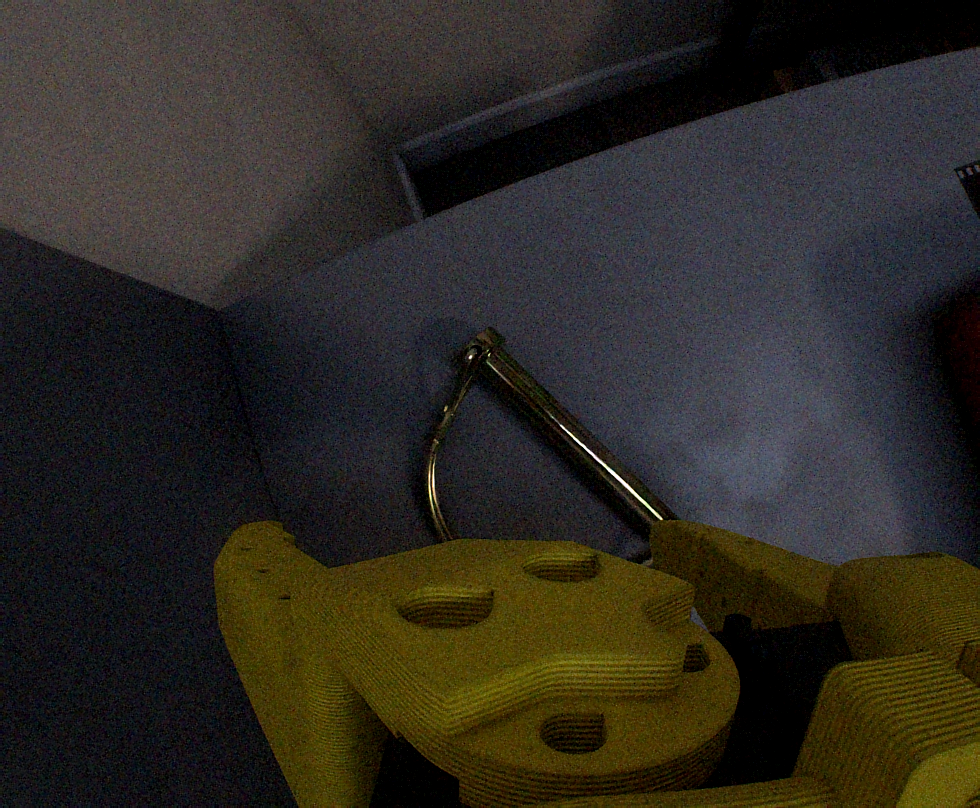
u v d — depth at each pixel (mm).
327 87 671
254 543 79
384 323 183
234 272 261
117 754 82
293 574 67
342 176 572
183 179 238
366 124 889
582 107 1115
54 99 156
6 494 85
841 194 163
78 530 99
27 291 105
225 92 322
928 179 158
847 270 161
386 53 802
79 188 162
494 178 1130
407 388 179
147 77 227
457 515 173
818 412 158
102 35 194
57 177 152
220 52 334
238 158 312
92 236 164
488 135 1116
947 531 147
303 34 641
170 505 131
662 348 168
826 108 166
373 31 745
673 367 167
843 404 157
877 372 156
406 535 175
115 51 203
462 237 182
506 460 172
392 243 185
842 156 164
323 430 182
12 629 74
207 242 244
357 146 727
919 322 155
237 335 191
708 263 168
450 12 756
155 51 241
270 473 184
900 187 160
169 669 106
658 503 152
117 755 82
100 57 190
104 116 186
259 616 55
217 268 246
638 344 169
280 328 189
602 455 154
